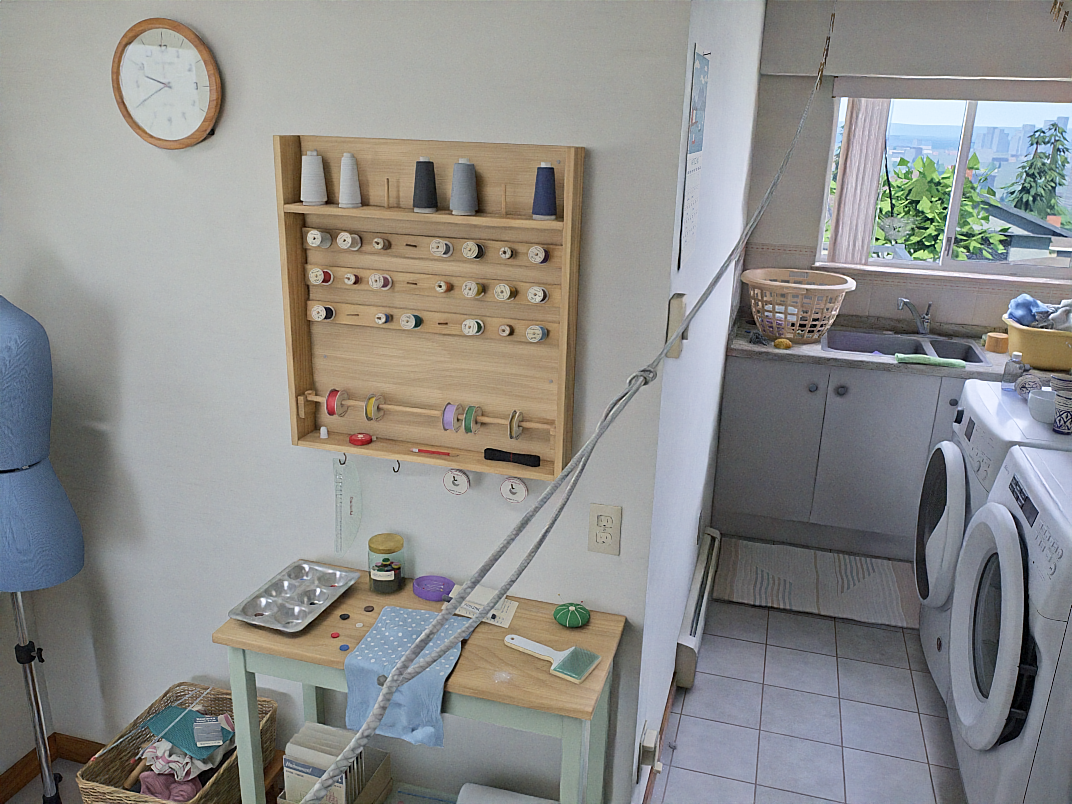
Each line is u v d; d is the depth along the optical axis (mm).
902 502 3817
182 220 1964
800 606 3521
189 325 2041
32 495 1936
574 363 1798
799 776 2621
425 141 1752
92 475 2255
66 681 2508
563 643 1836
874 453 3788
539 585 1989
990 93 3753
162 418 2141
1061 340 3520
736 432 3927
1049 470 2408
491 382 1867
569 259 1663
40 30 1922
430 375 1901
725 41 2235
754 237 4246
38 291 2131
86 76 1924
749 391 3857
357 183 1774
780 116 4058
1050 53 3578
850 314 4222
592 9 1603
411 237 1807
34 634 2472
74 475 2272
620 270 1729
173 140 1872
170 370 2093
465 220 1696
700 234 2175
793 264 4226
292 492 2100
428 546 2040
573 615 1884
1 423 1845
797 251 4203
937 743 2780
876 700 2978
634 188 1675
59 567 1987
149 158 1941
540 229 1741
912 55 3712
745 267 4291
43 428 1928
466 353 1863
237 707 1899
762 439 3904
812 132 4041
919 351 3982
